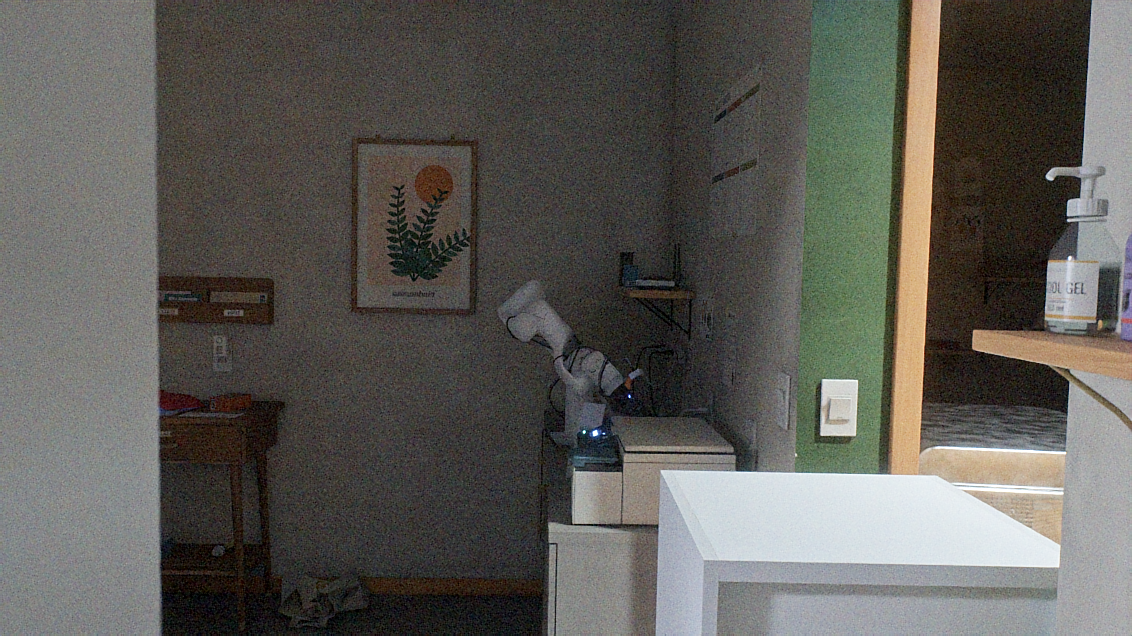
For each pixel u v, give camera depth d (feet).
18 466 0.745
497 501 11.818
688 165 10.306
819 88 5.704
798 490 4.278
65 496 0.819
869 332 5.816
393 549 11.825
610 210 11.602
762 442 6.706
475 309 11.643
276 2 11.322
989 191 15.469
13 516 0.739
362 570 11.833
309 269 11.554
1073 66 15.048
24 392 0.751
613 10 11.435
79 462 0.843
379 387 11.678
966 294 15.578
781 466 6.176
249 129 11.418
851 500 4.112
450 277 11.564
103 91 0.875
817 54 5.690
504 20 11.408
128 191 0.931
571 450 6.819
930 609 3.341
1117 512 2.609
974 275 15.559
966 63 14.992
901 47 5.700
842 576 3.239
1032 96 15.379
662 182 11.595
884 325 5.816
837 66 5.698
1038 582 3.240
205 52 11.341
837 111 5.717
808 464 5.864
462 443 11.755
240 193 11.468
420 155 11.452
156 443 1.011
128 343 0.938
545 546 8.481
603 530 6.481
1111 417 2.644
